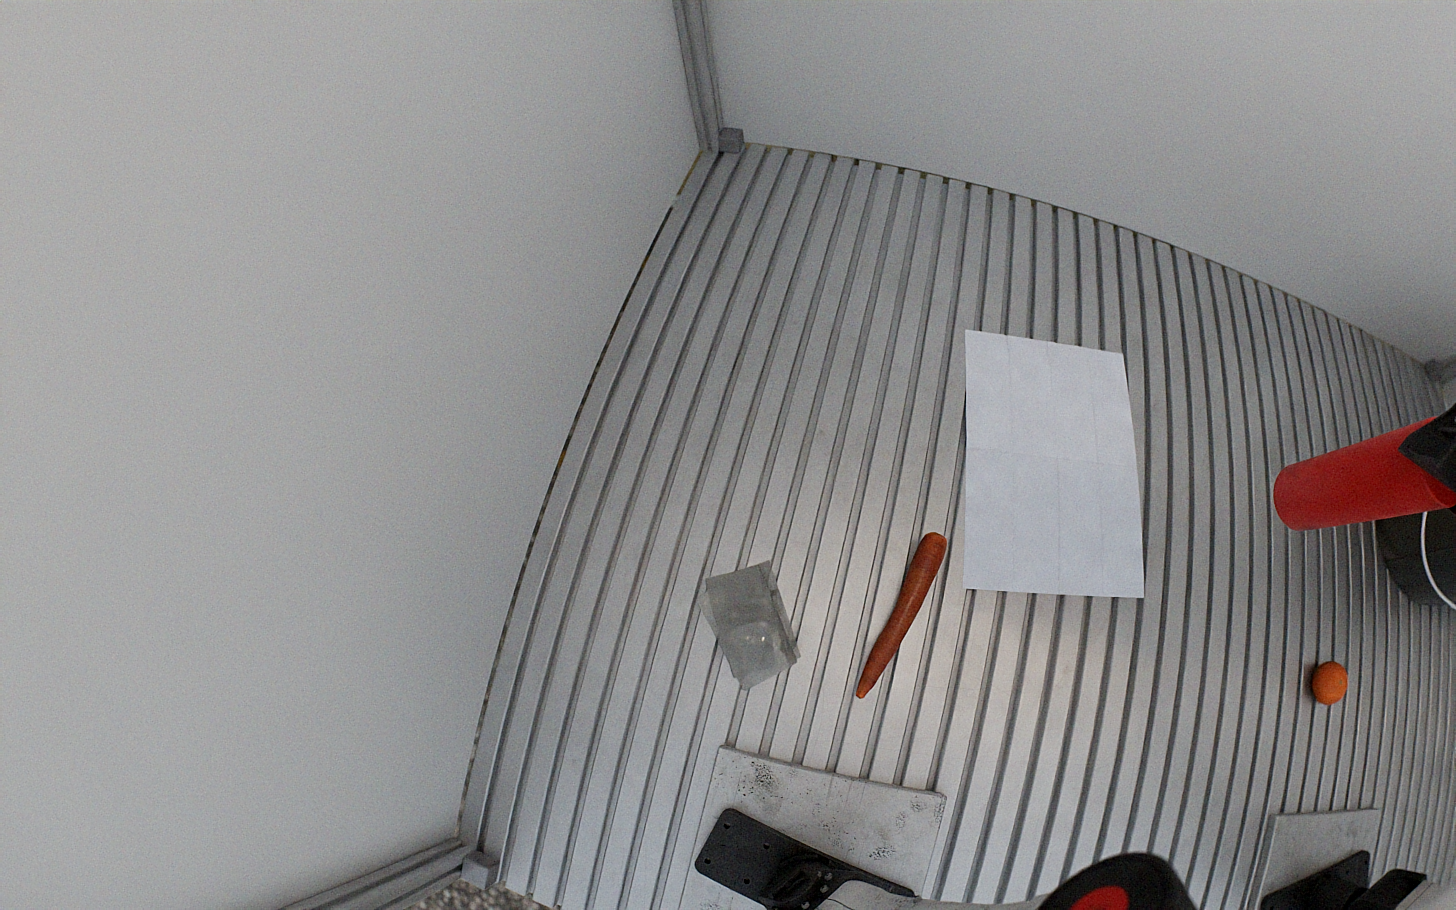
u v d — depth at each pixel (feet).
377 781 1.067
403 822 1.165
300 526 0.817
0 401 0.221
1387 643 1.604
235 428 0.639
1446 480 0.513
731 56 1.948
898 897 0.889
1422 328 1.892
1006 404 1.944
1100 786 1.504
